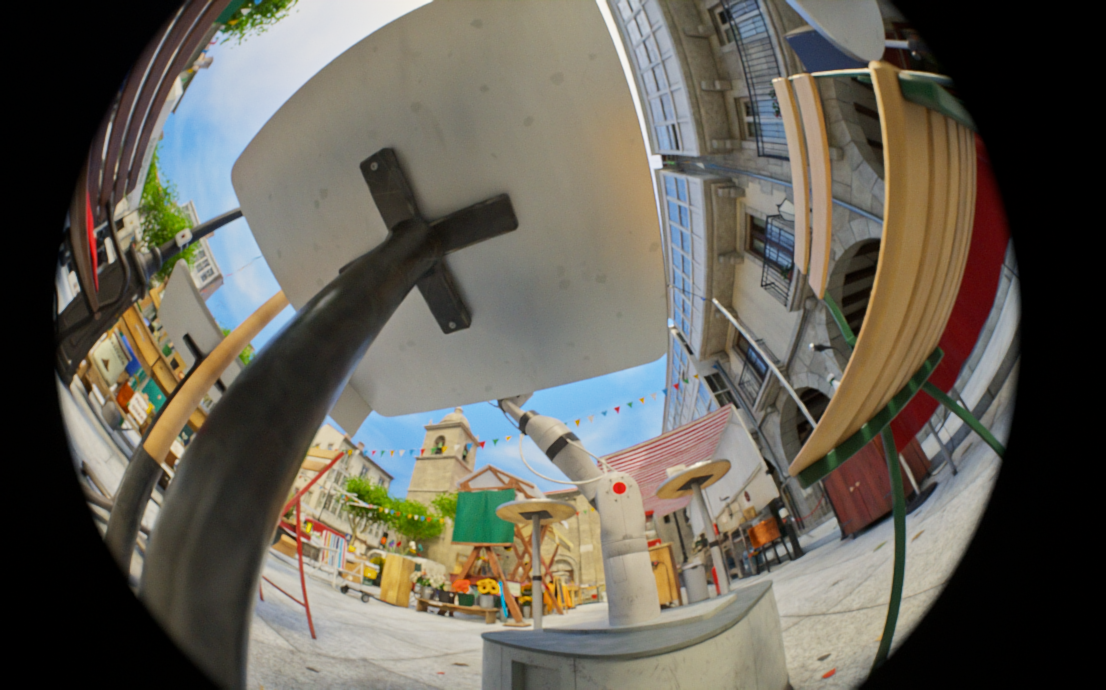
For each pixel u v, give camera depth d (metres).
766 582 0.233
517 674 0.173
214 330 0.394
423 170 0.272
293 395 0.100
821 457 0.174
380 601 1.897
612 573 0.360
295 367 0.107
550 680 0.151
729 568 2.744
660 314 0.389
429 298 0.347
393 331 0.401
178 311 0.348
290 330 0.119
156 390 2.893
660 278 0.356
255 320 0.404
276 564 1.303
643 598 0.299
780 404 5.103
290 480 0.085
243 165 0.215
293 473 0.088
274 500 0.069
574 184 0.288
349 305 0.159
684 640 0.125
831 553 0.720
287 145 0.220
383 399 0.495
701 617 0.183
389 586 2.256
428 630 1.128
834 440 0.152
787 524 1.698
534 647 0.196
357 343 0.159
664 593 1.899
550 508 1.690
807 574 0.668
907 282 0.055
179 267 0.278
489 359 0.433
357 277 0.180
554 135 0.256
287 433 0.090
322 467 0.768
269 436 0.079
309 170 0.249
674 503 5.825
